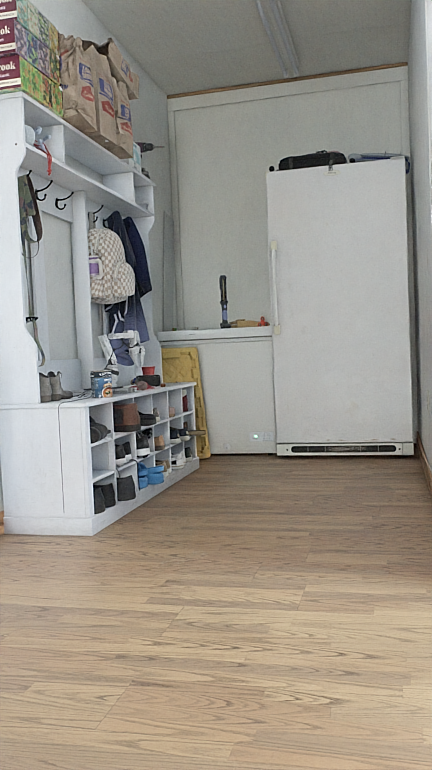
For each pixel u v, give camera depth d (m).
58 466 2.684
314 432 4.253
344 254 4.145
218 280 5.041
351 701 1.332
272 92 4.845
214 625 1.733
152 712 1.324
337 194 4.134
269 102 4.875
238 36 4.137
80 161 3.525
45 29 2.788
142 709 1.336
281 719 1.278
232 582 2.051
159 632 1.704
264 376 4.449
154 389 3.406
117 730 1.265
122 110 3.409
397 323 4.096
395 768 1.115
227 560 2.270
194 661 1.535
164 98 4.976
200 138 5.010
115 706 1.352
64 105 2.959
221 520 2.814
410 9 3.897
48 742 1.235
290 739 1.211
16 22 2.571
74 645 1.649
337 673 1.449
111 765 1.157
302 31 4.109
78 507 2.674
